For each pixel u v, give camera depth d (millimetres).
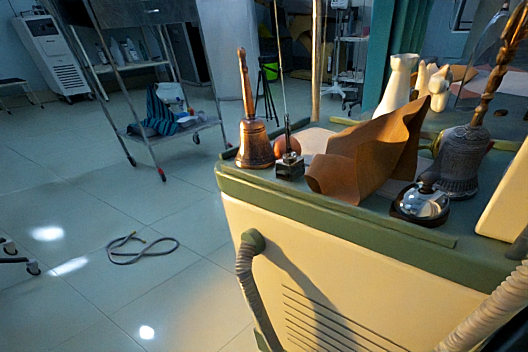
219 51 3295
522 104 614
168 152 2538
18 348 1144
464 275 322
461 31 3154
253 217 498
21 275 1445
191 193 2012
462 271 320
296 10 3754
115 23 1608
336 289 486
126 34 3834
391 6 1366
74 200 1965
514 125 541
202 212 1831
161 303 1291
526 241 281
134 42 3924
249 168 477
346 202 370
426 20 1565
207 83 4139
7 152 2511
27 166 2328
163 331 1181
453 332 359
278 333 769
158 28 3696
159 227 1725
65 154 2502
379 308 449
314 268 486
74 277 1429
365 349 552
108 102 3595
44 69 3286
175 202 1930
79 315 1255
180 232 1681
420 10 1487
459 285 339
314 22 763
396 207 352
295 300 593
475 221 351
